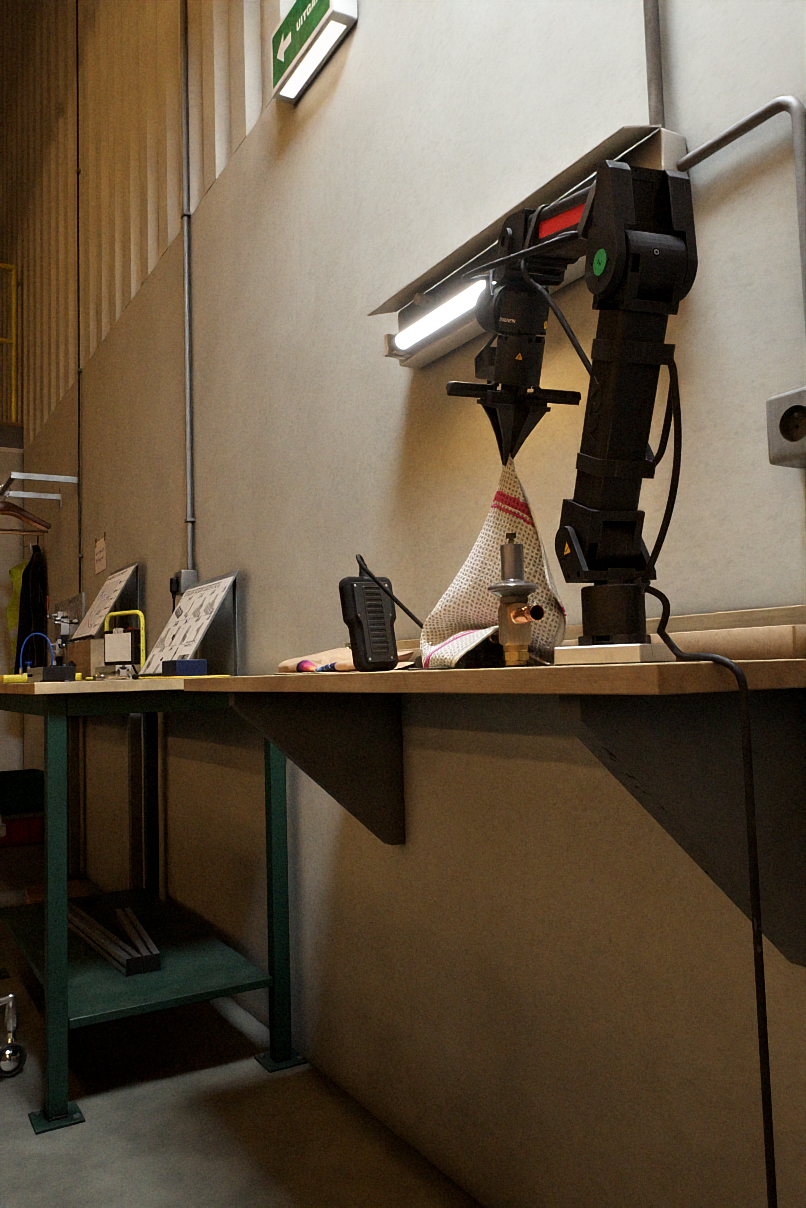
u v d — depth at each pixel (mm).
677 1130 1176
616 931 1274
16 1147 1781
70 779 4206
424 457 1722
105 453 3976
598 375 874
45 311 5388
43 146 5461
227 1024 2381
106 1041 2292
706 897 1140
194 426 2916
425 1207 1541
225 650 2646
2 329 6964
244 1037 2292
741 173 1106
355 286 1971
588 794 1326
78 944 2446
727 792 929
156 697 2043
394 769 1765
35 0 5770
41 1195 1611
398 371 1809
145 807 3104
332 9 1943
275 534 2337
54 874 1908
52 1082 1876
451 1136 1619
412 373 1763
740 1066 1093
